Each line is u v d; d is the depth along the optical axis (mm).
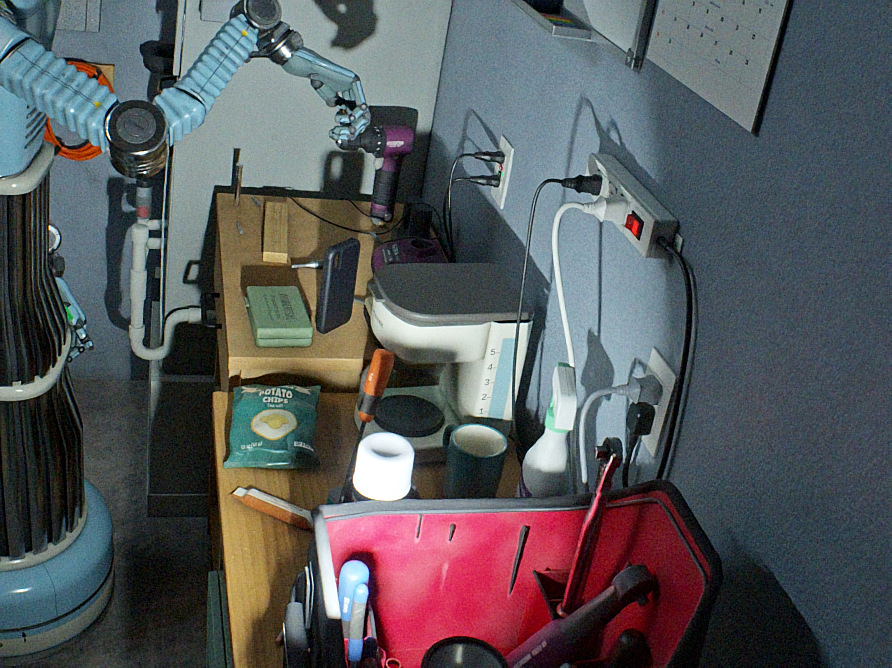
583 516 1134
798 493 967
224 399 1566
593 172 1381
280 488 1402
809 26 991
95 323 2880
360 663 925
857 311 902
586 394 1451
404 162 2344
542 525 1162
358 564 1004
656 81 1297
